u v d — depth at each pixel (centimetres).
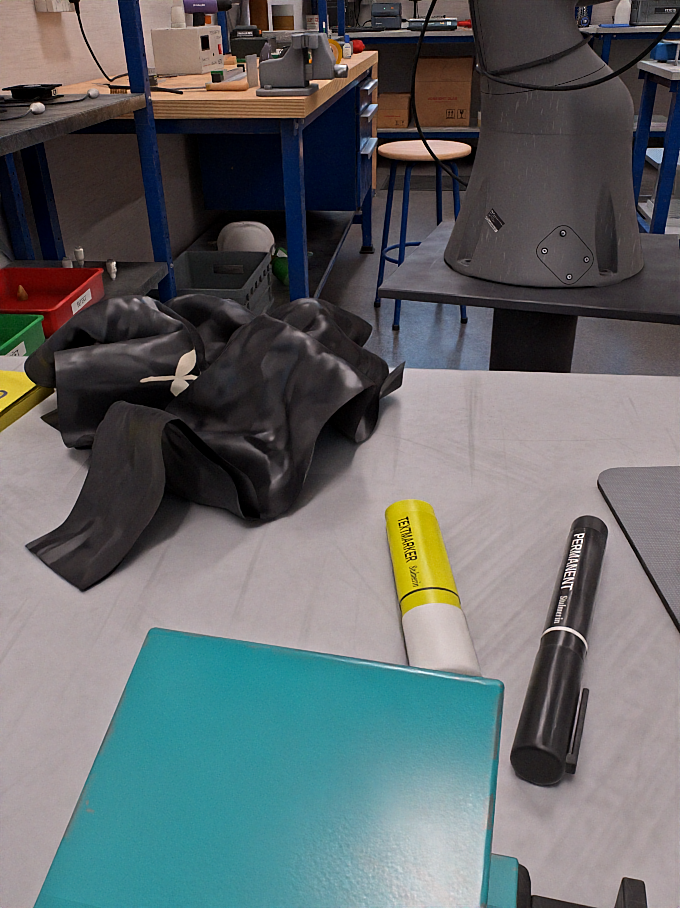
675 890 21.9
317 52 180.0
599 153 84.4
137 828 16.7
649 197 383.3
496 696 17.9
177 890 15.8
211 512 38.7
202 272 259.8
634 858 22.7
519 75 82.0
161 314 45.3
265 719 18.1
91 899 15.9
